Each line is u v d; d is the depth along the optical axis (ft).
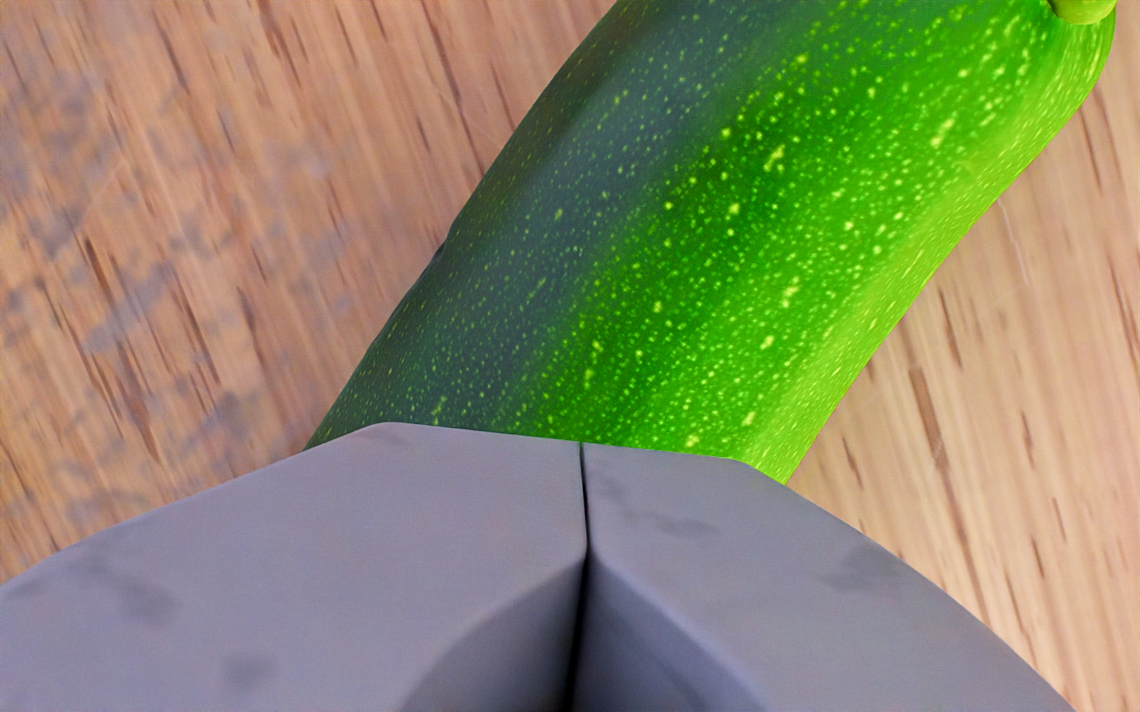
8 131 0.740
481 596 0.344
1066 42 0.483
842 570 0.383
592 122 0.523
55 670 0.298
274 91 0.688
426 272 0.586
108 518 0.804
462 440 0.442
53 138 0.733
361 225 0.697
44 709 0.287
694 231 0.509
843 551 0.395
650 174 0.508
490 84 0.654
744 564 0.379
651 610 0.356
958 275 0.619
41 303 0.770
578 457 0.440
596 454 0.444
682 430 0.540
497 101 0.656
